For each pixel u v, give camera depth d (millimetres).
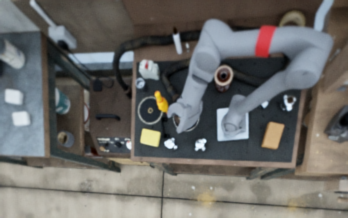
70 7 791
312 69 366
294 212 1668
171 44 843
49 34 893
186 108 608
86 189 1941
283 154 828
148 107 886
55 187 1992
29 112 981
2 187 2090
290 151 820
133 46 823
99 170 1895
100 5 774
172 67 819
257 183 1685
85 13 814
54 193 2003
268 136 798
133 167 1838
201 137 868
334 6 714
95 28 887
